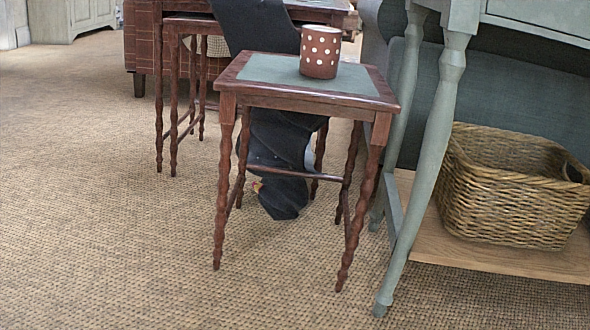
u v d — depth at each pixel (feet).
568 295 2.325
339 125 5.770
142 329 2.546
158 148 4.361
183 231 3.527
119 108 6.413
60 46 11.371
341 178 3.368
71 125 5.785
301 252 3.220
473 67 2.922
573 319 2.094
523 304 2.368
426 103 3.225
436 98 1.888
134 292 2.860
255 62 2.895
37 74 8.503
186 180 4.338
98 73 8.424
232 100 2.464
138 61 6.451
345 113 2.268
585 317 2.070
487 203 2.086
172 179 4.360
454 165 2.307
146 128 5.654
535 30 1.485
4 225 3.584
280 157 3.614
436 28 3.053
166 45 6.172
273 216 3.687
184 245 3.351
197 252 3.266
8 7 10.787
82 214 3.766
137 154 4.915
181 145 5.140
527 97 2.779
